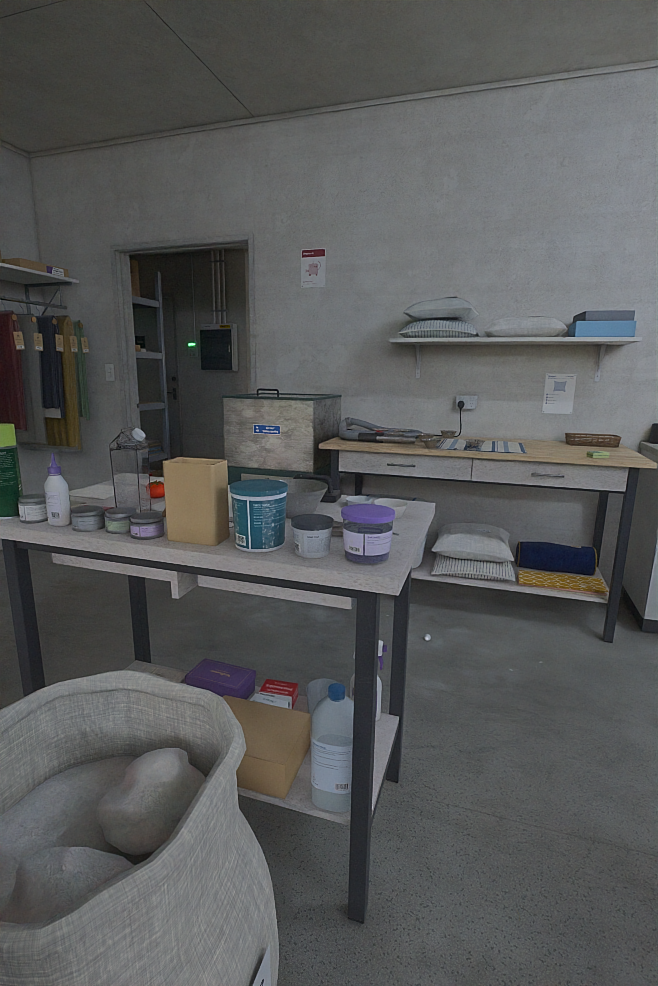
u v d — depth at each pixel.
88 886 0.660
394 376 3.052
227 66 2.472
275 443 2.772
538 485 2.384
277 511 1.015
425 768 1.629
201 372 5.427
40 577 3.090
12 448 1.208
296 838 1.376
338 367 3.145
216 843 0.751
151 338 5.617
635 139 2.454
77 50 2.350
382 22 2.144
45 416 3.353
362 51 2.343
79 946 0.549
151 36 2.249
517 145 2.610
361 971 1.066
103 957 0.572
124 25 2.176
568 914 1.184
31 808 0.894
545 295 2.717
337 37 2.246
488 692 2.026
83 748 0.989
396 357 3.025
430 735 1.780
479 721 1.855
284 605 2.764
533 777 1.596
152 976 0.628
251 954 0.787
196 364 5.426
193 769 0.881
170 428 5.785
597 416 2.762
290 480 1.360
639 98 2.415
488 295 2.802
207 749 0.953
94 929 0.541
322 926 1.154
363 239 2.941
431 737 1.770
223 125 3.033
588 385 2.744
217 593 2.904
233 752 0.781
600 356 2.672
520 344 2.798
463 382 2.938
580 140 2.523
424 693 2.016
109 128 3.122
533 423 2.869
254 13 2.098
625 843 1.368
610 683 2.092
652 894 1.230
